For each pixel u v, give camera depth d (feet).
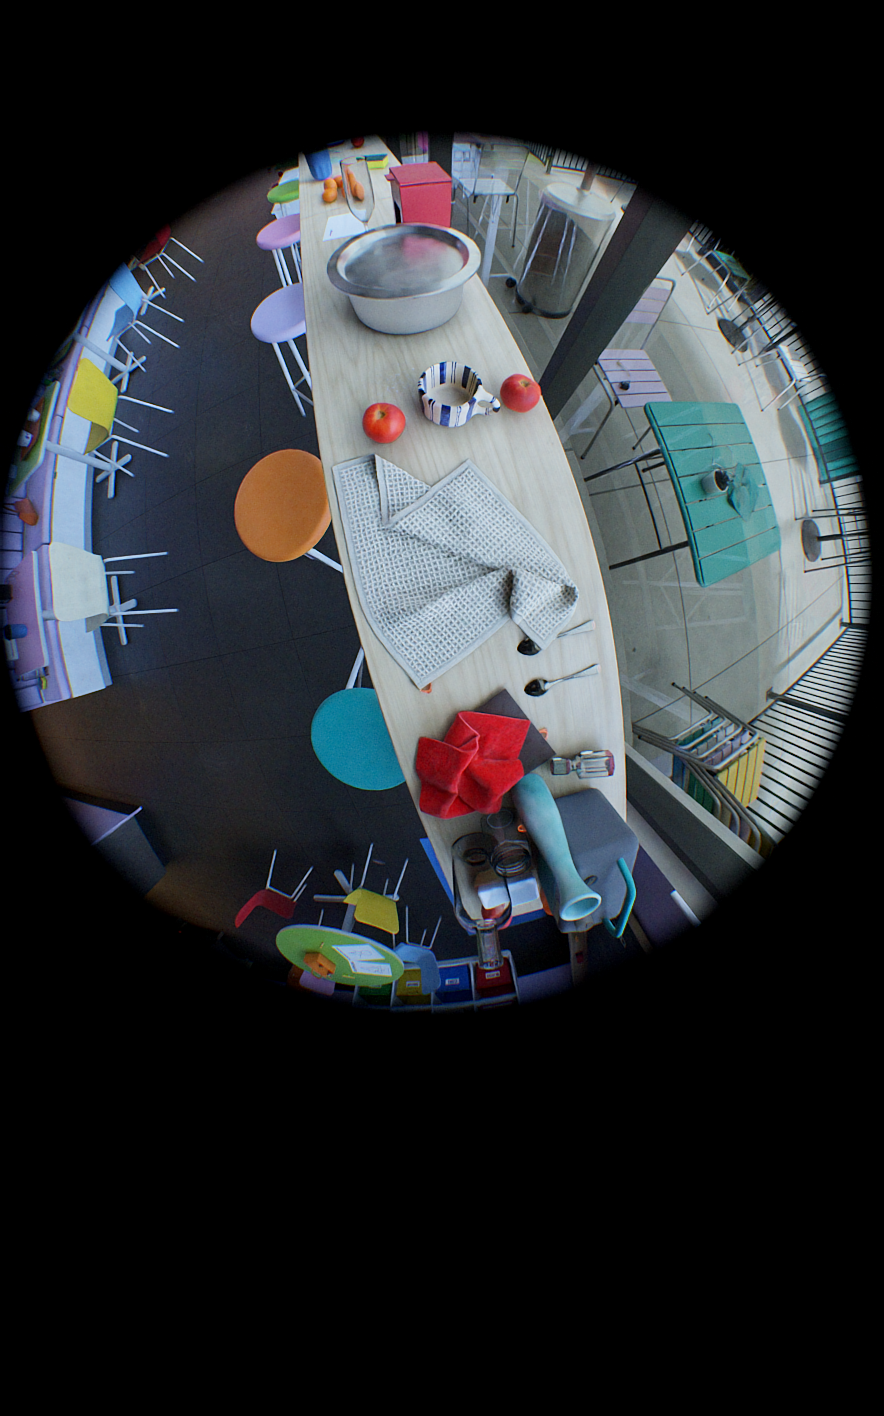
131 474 4.757
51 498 3.526
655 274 0.910
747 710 4.593
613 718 1.267
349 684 2.734
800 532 4.770
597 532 3.217
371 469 1.308
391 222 1.409
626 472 4.812
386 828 4.551
